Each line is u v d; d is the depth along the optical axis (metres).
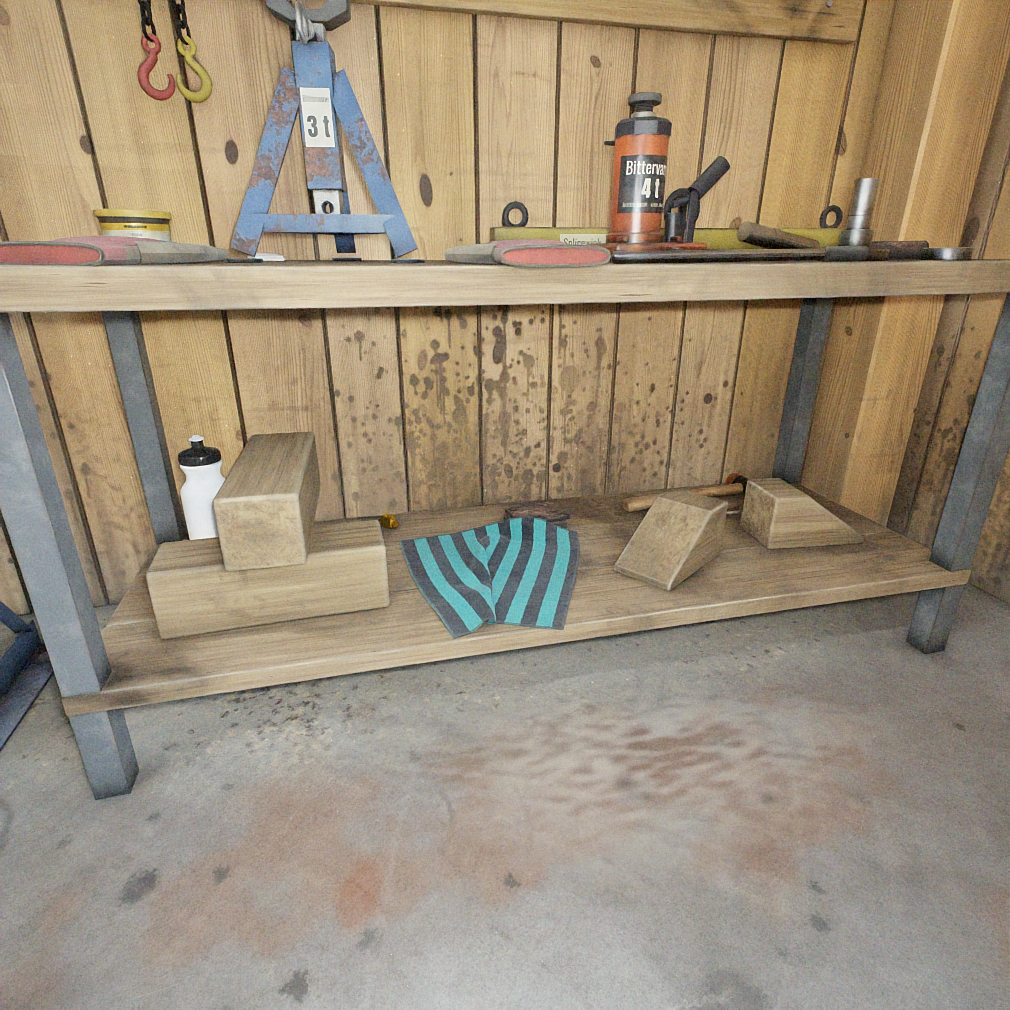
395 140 1.041
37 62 0.902
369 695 0.963
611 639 1.101
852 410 1.323
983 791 0.796
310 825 0.746
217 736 0.883
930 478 1.354
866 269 0.769
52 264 0.581
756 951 0.614
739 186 1.207
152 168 0.976
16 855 0.713
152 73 0.935
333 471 1.218
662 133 0.784
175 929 0.634
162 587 0.798
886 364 1.270
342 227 0.770
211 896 0.666
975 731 0.895
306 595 0.856
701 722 0.908
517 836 0.732
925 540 1.379
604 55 1.070
